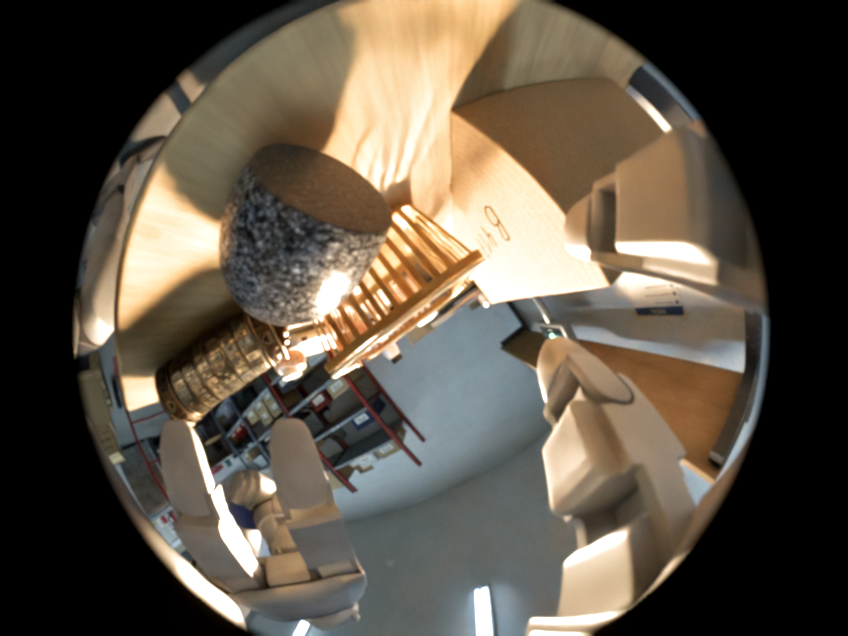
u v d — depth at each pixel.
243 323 0.103
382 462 2.043
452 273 0.121
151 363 0.053
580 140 0.065
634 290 0.321
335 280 0.058
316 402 1.658
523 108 0.068
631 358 0.354
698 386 0.125
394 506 2.078
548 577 0.454
